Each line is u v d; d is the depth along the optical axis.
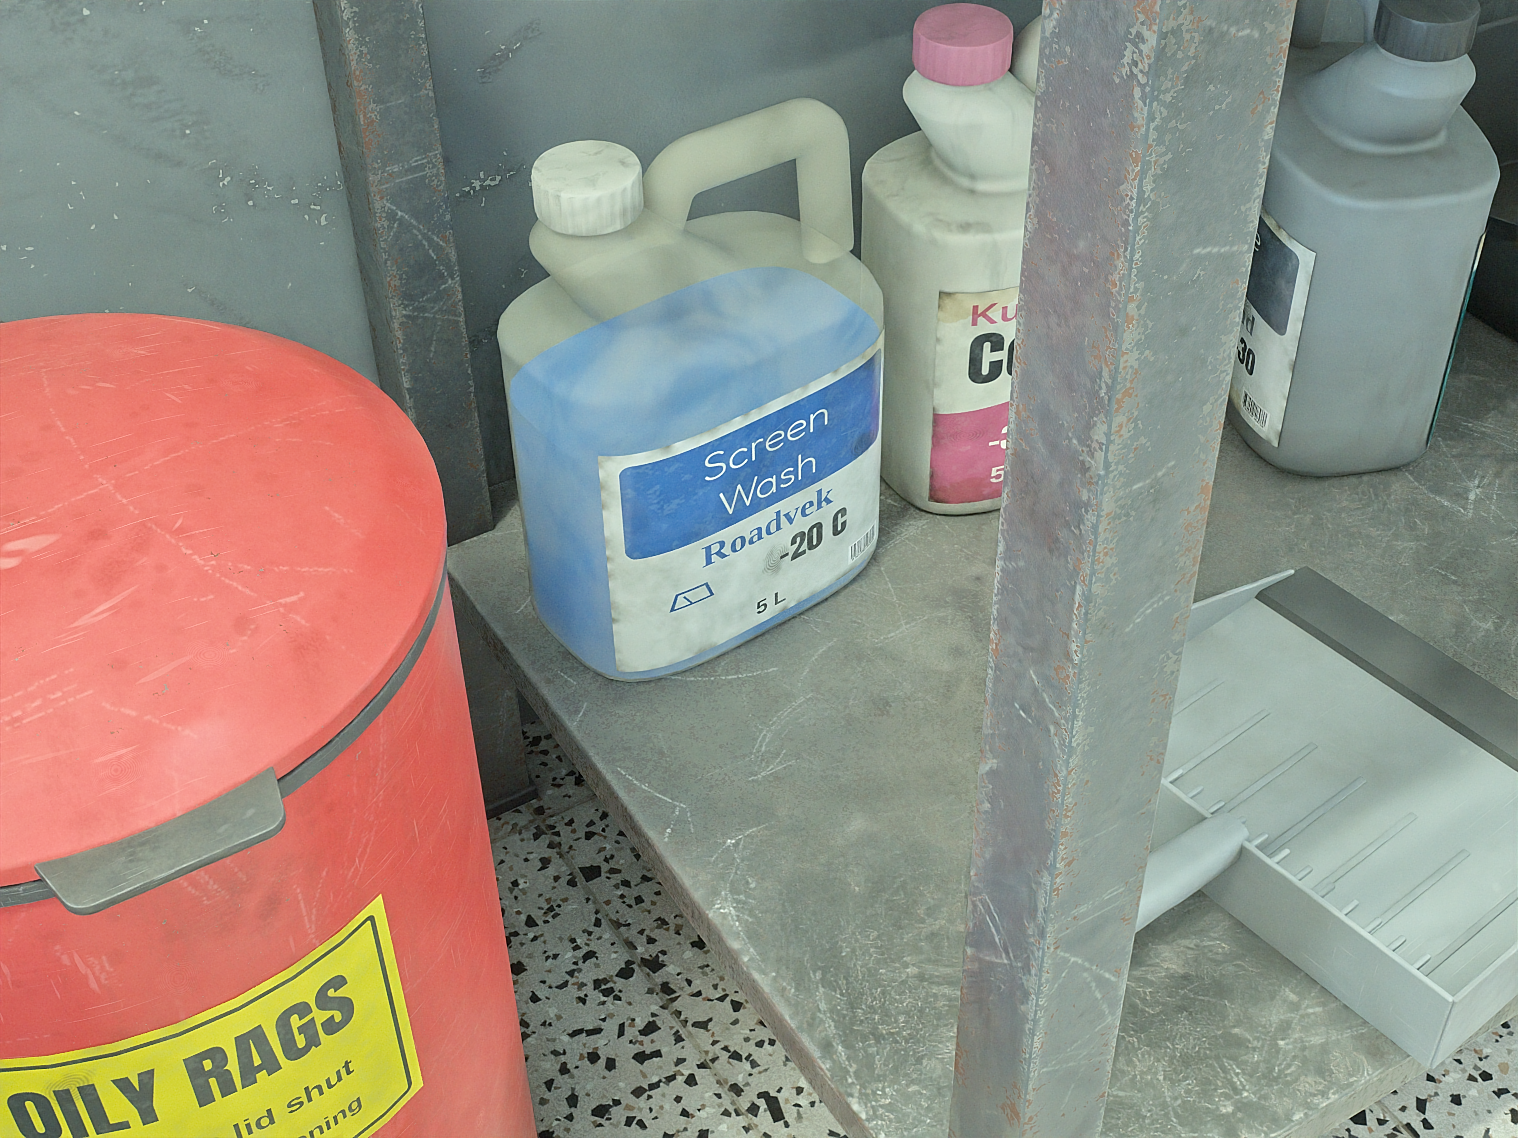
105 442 0.714
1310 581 1.083
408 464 0.740
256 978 0.692
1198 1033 0.869
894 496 1.146
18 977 0.646
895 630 1.062
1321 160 1.048
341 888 0.702
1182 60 0.425
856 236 1.232
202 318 1.021
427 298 1.014
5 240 0.941
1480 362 1.235
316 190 1.014
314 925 0.699
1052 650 0.549
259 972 0.691
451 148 1.042
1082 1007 0.658
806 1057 0.870
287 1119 0.744
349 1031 0.743
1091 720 0.559
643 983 1.168
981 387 1.066
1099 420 0.488
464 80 1.023
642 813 0.968
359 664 0.667
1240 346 1.151
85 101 0.923
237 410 0.738
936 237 1.009
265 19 0.947
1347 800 0.963
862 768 0.988
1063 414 0.501
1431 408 1.129
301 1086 0.739
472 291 1.101
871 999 0.885
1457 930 0.904
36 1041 0.668
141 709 0.632
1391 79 1.003
